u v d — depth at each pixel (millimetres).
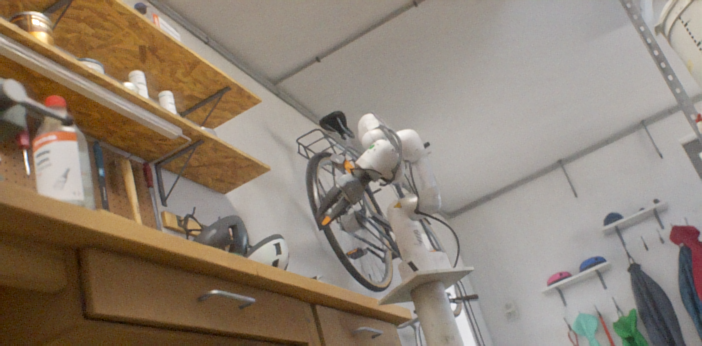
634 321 5220
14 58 1647
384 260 3366
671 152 5634
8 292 1065
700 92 5632
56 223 977
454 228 6203
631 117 5630
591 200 5783
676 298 5305
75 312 1002
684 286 5207
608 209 5705
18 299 1052
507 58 4179
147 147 2218
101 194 1910
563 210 5853
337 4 3248
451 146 5019
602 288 5545
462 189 5834
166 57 2319
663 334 5158
